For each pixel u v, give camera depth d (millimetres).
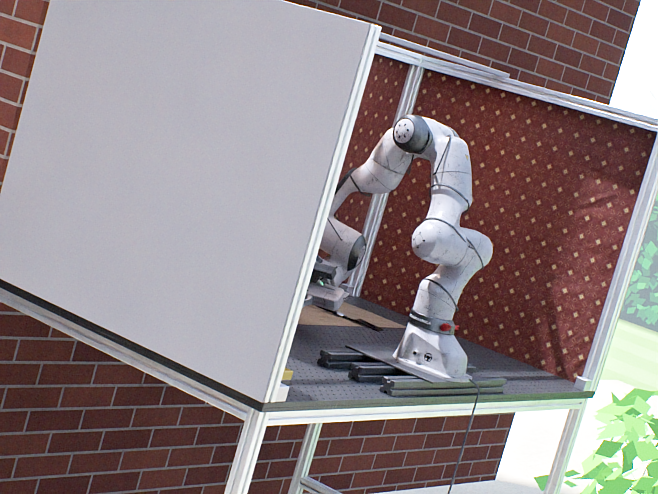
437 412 3952
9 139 4111
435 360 3951
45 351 4450
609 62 6562
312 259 3298
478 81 4950
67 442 4635
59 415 4574
